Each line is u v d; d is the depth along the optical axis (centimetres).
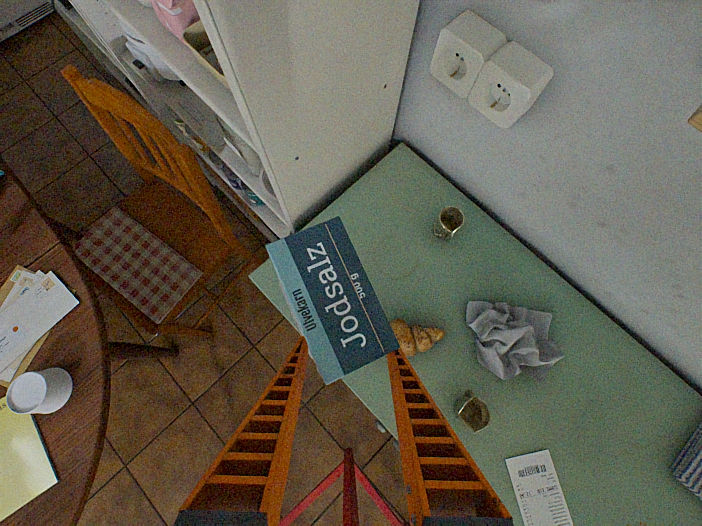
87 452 67.0
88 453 67.0
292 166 52.4
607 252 54.0
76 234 151.9
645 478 54.4
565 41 37.8
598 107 40.0
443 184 69.3
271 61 34.6
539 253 66.7
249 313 149.5
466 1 43.0
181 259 108.3
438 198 68.4
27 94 182.9
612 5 32.7
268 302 150.9
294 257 16.2
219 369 142.9
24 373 65.9
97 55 175.4
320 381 141.5
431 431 12.4
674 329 54.7
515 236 68.7
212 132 88.2
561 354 56.7
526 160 53.3
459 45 42.5
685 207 40.5
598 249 54.9
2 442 67.0
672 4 29.7
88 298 75.8
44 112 179.7
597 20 34.4
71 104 181.1
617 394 58.0
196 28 52.5
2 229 80.5
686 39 30.5
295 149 49.5
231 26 28.8
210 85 54.3
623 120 39.0
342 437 135.5
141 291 105.5
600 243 53.8
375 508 128.6
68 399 69.8
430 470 10.8
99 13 85.9
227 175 113.1
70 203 164.6
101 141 174.5
